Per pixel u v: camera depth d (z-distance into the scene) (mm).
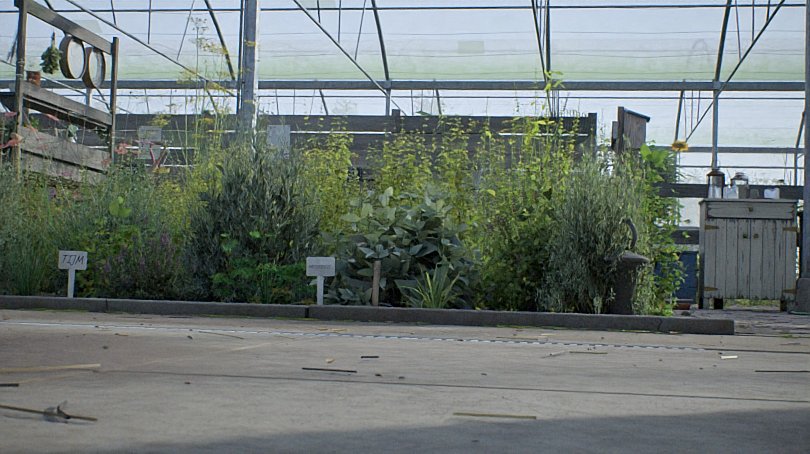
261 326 2273
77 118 6943
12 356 1164
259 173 3396
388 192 3145
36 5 6359
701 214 9280
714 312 6997
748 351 1908
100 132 7377
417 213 3225
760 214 8944
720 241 8978
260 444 590
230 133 10059
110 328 1954
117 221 3822
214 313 2836
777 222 8919
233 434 626
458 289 3169
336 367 1175
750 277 8927
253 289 3292
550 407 830
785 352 1899
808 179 7794
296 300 3379
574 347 1790
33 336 1575
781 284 8888
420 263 3198
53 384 888
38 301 2911
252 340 1690
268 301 3076
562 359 1449
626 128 7972
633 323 2675
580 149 9570
